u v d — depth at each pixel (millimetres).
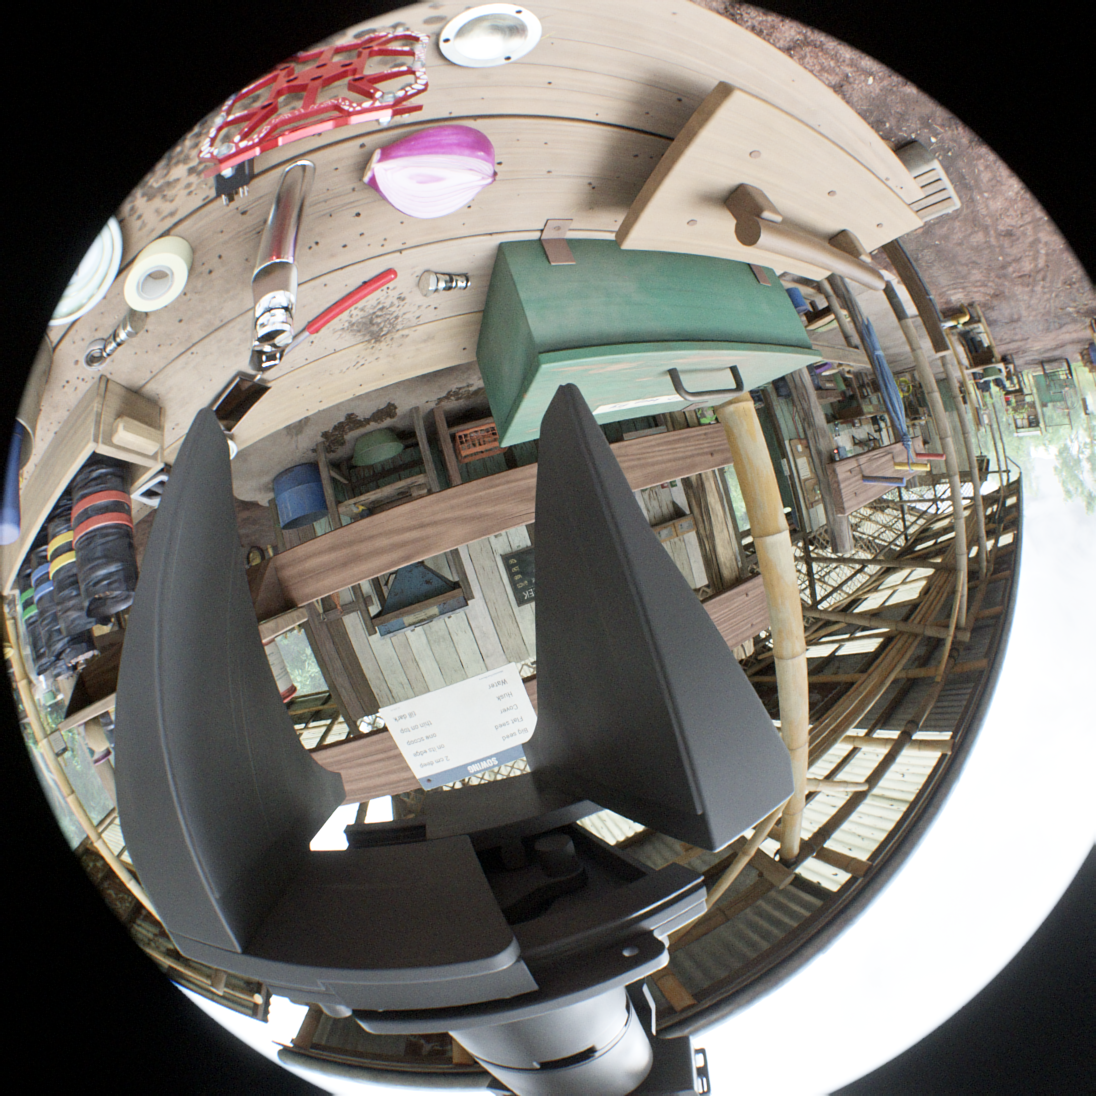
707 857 1642
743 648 673
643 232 196
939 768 1048
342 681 2832
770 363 370
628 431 3640
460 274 273
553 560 70
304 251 143
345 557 430
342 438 2205
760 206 135
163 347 109
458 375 2059
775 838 1396
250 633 51
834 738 1647
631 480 556
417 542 462
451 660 3169
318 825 60
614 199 210
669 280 296
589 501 55
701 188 142
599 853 76
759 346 324
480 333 403
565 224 235
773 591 865
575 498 59
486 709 495
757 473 806
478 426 2700
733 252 230
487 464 3217
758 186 132
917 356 1432
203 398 214
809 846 1103
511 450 3280
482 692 493
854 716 1722
